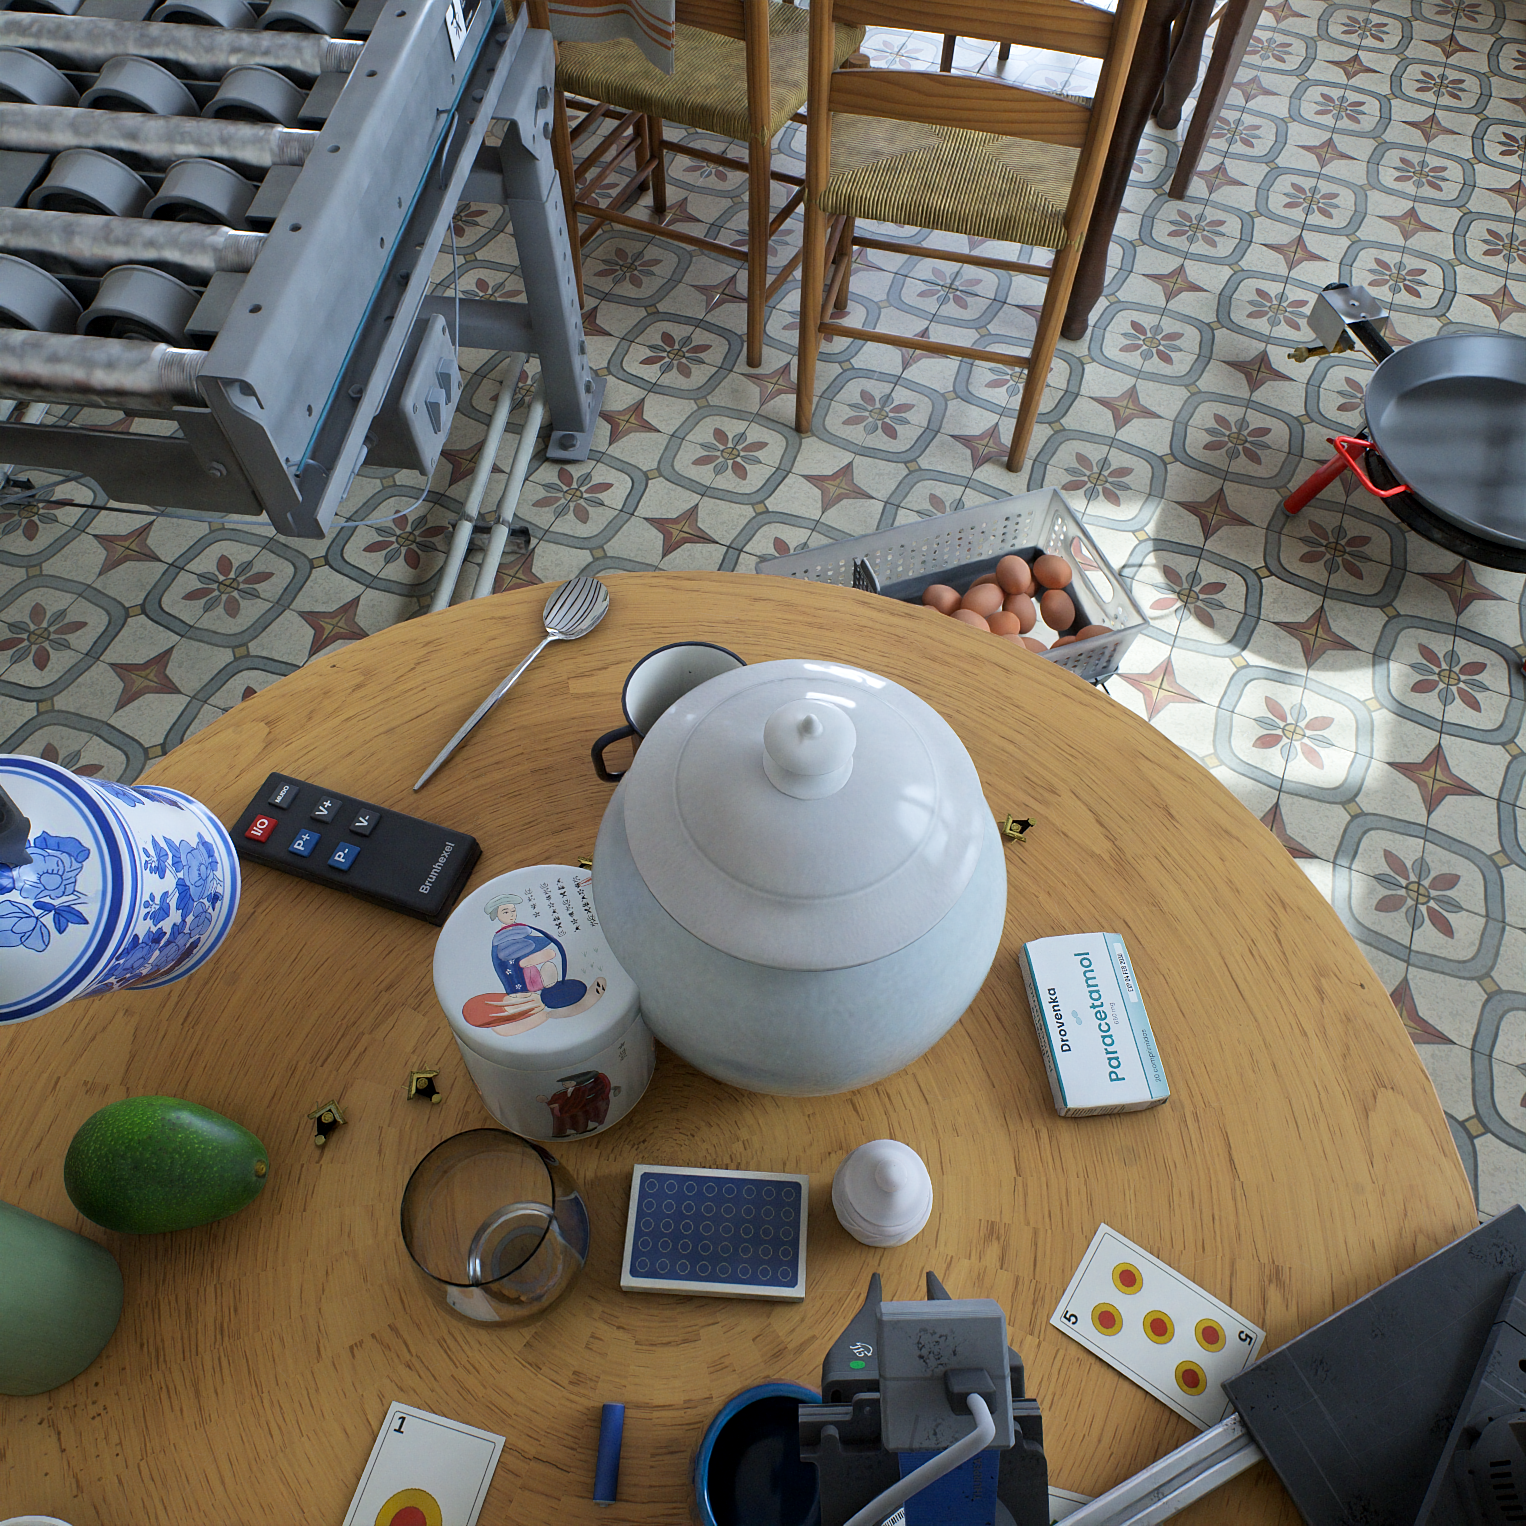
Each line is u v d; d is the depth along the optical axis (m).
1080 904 0.745
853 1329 0.433
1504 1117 1.421
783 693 0.559
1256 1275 0.627
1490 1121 1.418
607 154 2.527
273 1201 0.641
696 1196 0.630
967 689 0.836
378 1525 0.560
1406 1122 0.672
